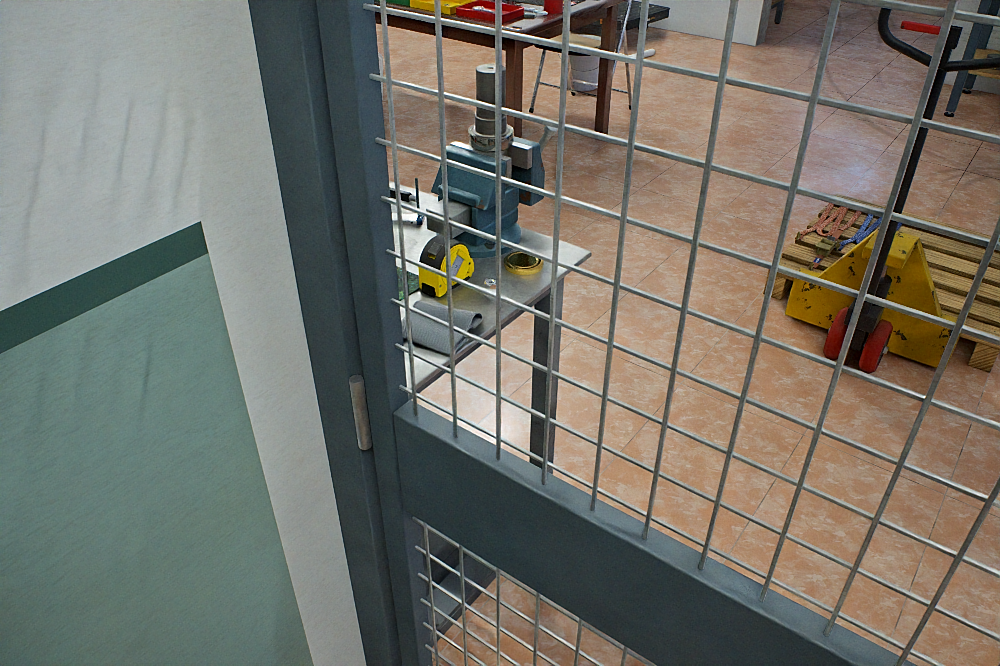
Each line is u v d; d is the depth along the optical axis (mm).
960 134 358
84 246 556
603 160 3907
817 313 2660
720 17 5653
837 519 2023
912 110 4547
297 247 708
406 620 972
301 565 911
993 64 1835
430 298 1267
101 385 609
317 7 555
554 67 5157
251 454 776
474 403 2397
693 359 2580
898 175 380
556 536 686
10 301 526
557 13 3324
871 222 3134
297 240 702
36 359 557
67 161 524
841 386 2467
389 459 802
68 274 554
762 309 463
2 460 562
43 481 596
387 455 801
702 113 4465
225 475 756
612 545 644
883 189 3656
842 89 4842
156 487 691
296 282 738
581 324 2742
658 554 619
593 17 3651
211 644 829
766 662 596
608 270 3040
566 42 459
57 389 579
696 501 2075
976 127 4336
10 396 550
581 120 4360
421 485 788
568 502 663
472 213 1331
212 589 799
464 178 1339
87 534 647
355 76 567
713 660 635
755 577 1876
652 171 3802
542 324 1447
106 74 524
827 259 2890
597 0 3523
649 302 2857
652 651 681
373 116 595
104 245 569
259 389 753
